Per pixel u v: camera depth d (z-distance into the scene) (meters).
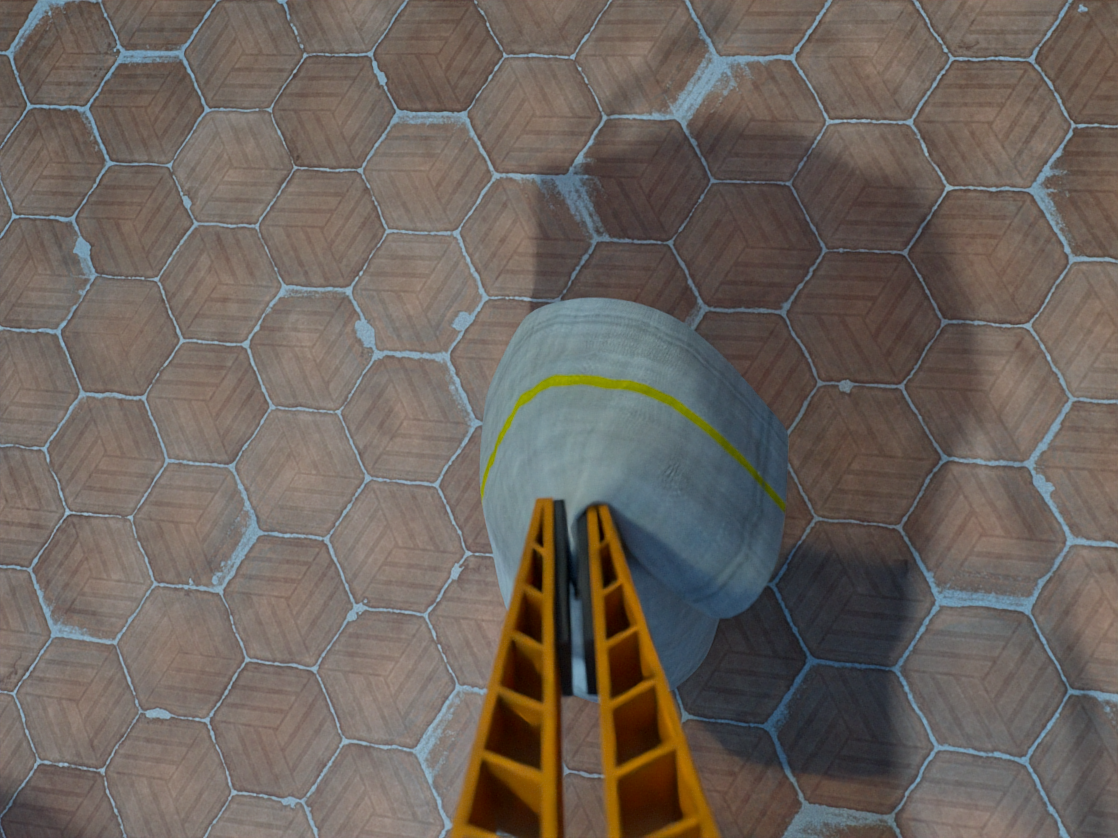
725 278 0.347
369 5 0.385
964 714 0.317
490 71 0.373
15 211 0.401
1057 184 0.332
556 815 0.098
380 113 0.378
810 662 0.327
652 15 0.364
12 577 0.381
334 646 0.356
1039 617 0.316
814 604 0.329
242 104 0.389
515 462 0.184
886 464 0.330
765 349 0.342
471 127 0.371
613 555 0.133
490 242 0.364
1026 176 0.334
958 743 0.316
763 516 0.169
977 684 0.317
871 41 0.349
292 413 0.370
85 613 0.374
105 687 0.369
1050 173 0.333
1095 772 0.308
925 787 0.316
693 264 0.350
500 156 0.368
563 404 0.171
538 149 0.366
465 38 0.376
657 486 0.150
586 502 0.142
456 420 0.358
